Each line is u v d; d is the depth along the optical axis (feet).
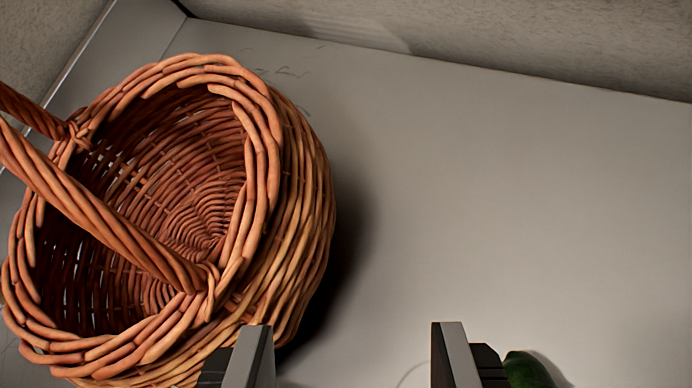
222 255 1.522
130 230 1.344
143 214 2.271
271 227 1.568
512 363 1.434
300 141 1.708
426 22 1.972
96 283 2.155
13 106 1.815
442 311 1.689
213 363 0.490
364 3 2.053
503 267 1.663
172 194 2.278
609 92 1.735
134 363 1.516
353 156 2.053
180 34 2.794
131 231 1.344
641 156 1.620
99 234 1.326
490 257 1.691
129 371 1.589
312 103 2.240
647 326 1.447
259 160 1.592
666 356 1.404
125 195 2.256
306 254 1.639
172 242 2.203
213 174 2.256
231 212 2.117
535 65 1.888
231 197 2.167
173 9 2.765
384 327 1.746
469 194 1.800
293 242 1.604
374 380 1.694
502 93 1.893
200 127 2.216
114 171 2.223
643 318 1.458
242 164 2.203
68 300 2.057
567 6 1.585
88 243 2.186
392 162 1.971
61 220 2.123
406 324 1.720
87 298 2.117
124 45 2.644
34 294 1.809
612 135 1.679
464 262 1.719
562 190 1.678
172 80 1.920
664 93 1.705
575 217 1.631
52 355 1.644
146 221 2.267
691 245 1.477
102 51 2.583
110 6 2.567
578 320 1.521
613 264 1.539
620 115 1.693
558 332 1.530
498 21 1.783
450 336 0.490
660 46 1.548
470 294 1.673
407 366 1.669
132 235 1.347
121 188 2.259
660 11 1.445
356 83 2.183
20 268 1.857
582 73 1.808
